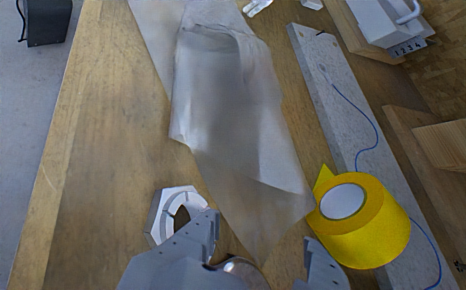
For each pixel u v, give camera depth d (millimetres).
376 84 393
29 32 1001
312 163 269
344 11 451
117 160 204
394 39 404
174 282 71
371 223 183
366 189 210
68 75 230
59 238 166
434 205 294
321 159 276
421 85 426
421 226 257
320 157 277
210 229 120
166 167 215
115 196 190
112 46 263
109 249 172
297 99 315
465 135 295
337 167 275
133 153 212
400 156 322
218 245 196
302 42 366
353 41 416
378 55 421
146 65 265
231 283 70
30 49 1099
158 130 230
